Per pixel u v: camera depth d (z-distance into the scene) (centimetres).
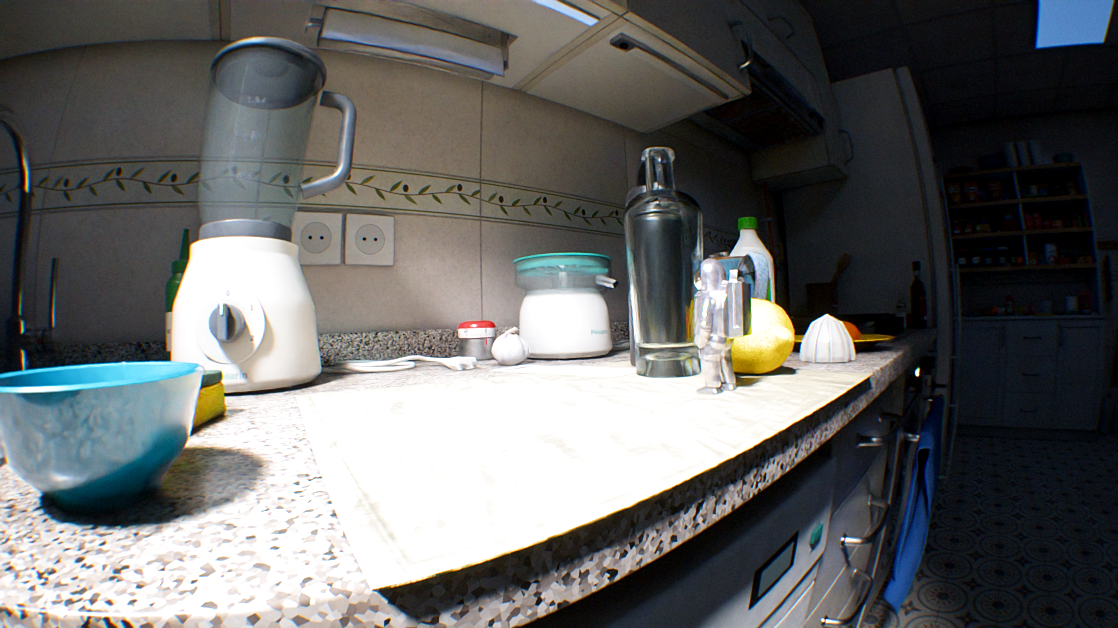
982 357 212.7
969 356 221.5
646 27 60.6
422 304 71.1
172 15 35.1
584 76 77.6
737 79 76.6
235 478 13.3
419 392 35.1
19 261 23.1
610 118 97.5
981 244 232.4
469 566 9.6
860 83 119.5
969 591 81.1
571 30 61.9
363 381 43.2
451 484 14.5
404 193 68.8
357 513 11.5
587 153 94.1
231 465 14.7
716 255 70.3
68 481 6.3
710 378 29.8
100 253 37.6
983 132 214.2
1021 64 127.5
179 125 44.2
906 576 57.7
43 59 23.3
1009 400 192.3
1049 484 115.6
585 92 84.4
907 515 58.2
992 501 127.6
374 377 46.6
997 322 201.9
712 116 115.7
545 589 11.0
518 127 82.8
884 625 84.6
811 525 32.4
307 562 8.6
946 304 104.8
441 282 73.3
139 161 40.6
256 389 32.9
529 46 66.4
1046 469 130.5
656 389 33.5
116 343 38.8
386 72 65.4
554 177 88.4
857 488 47.4
